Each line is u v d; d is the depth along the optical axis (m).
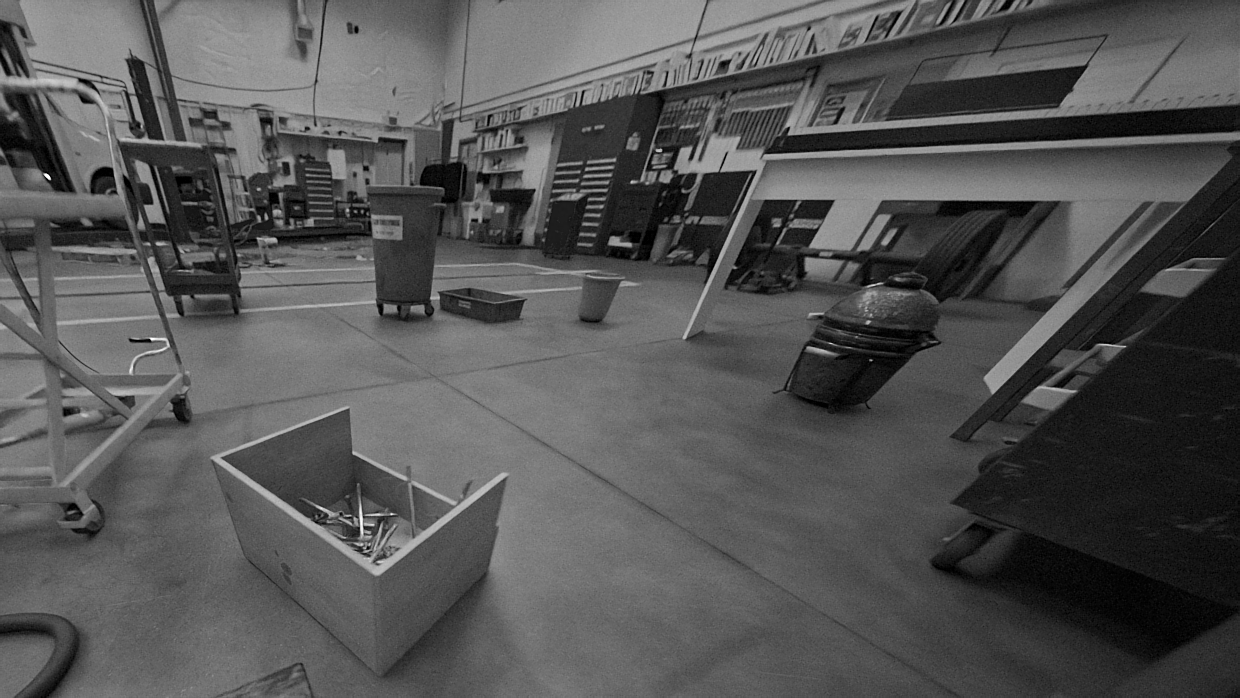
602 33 6.976
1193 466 0.602
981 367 2.205
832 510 1.072
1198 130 1.319
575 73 7.538
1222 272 0.549
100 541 0.904
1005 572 0.896
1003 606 0.815
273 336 2.359
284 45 8.899
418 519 0.931
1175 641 0.756
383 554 0.849
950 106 1.704
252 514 0.704
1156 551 0.645
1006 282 4.247
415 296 2.667
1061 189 1.536
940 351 2.464
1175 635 0.767
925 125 1.654
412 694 0.636
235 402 1.558
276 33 8.746
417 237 2.439
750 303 3.716
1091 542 0.692
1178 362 0.590
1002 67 3.942
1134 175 1.434
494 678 0.662
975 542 0.828
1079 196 1.517
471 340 2.398
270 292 3.554
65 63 7.705
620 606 0.790
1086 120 1.429
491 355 2.157
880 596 0.829
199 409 1.497
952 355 2.395
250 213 9.810
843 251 3.923
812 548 0.945
